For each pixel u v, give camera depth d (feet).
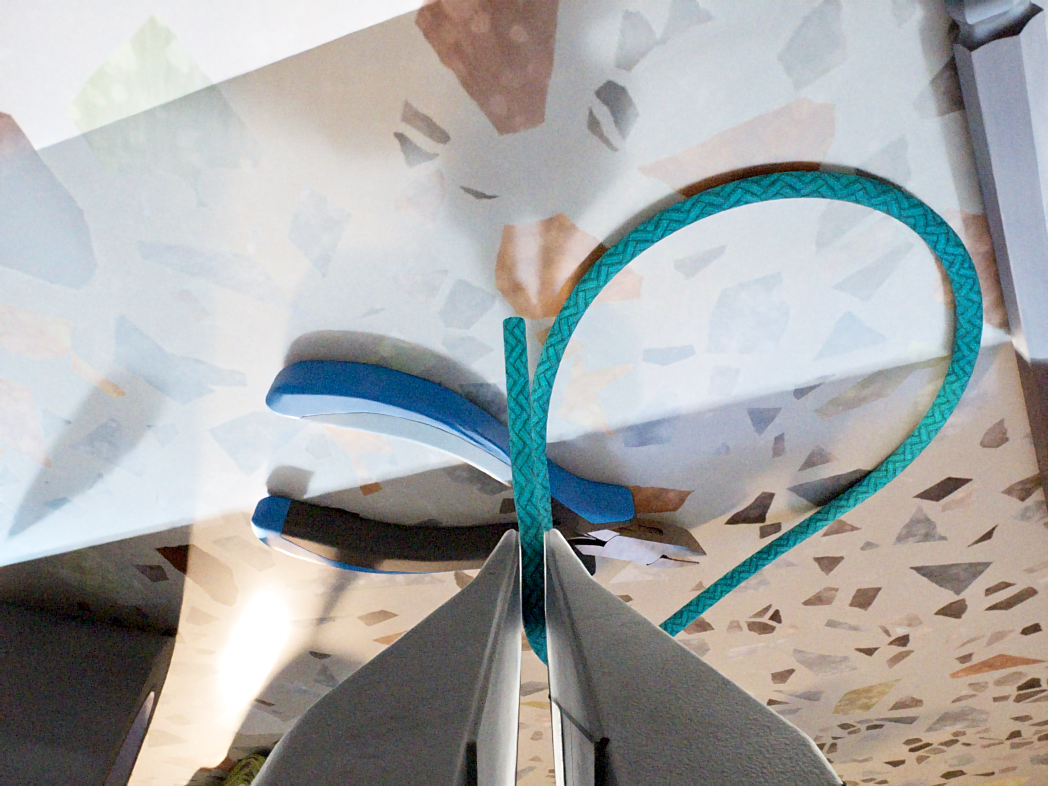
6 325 0.448
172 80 0.344
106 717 0.548
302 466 0.549
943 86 0.350
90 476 0.554
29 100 0.350
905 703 0.883
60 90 0.347
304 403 0.448
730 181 0.384
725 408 0.509
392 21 0.326
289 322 0.449
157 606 0.696
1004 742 0.982
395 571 0.588
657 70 0.343
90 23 0.326
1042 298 0.401
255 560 0.641
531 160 0.375
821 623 0.735
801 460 0.550
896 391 0.499
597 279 0.410
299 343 0.462
